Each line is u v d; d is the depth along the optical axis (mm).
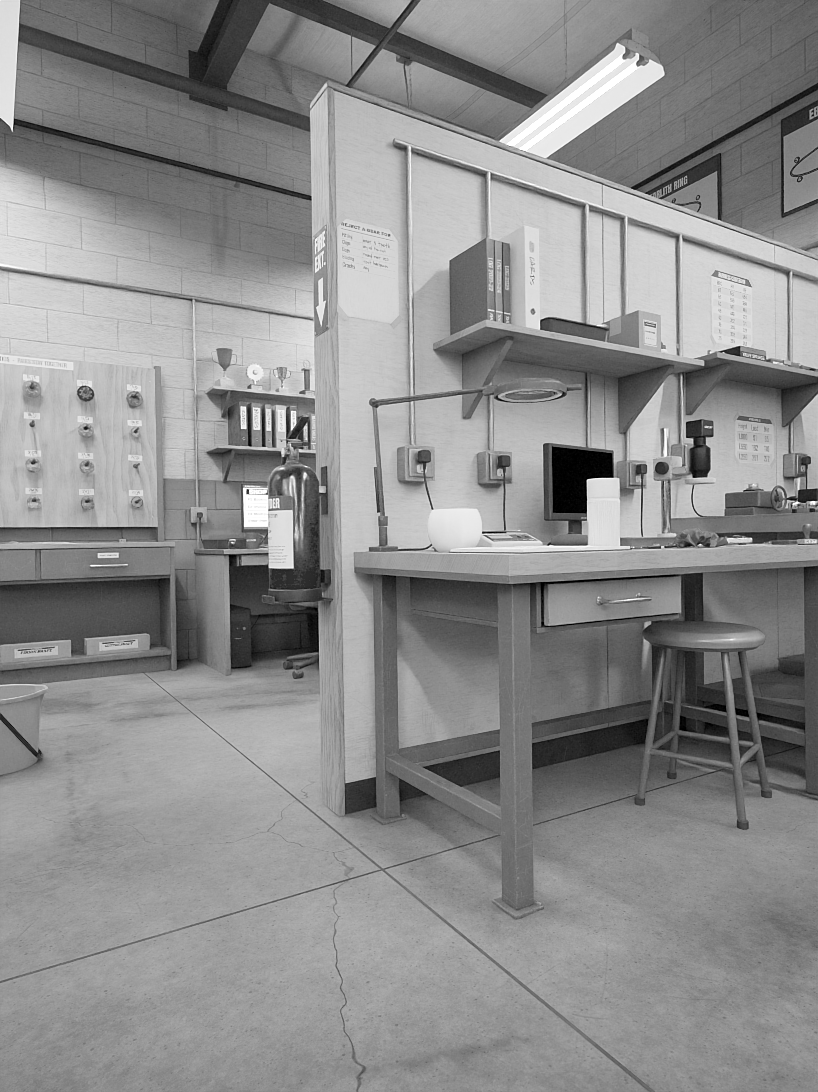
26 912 1505
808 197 4018
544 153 3901
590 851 1756
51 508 4234
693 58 4666
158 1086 1018
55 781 2335
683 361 2366
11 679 3906
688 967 1279
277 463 5046
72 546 4010
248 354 4933
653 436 2693
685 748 2593
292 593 1920
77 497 4308
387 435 2084
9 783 2322
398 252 2102
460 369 2221
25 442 4162
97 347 4425
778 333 3121
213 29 4507
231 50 4336
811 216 4022
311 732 2885
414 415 2107
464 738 2121
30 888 1610
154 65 4601
